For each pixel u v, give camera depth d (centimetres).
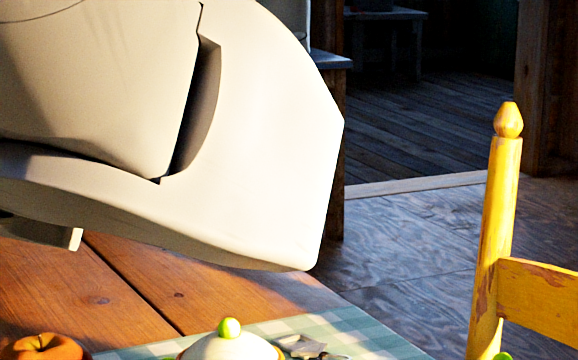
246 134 34.4
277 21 35.7
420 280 333.6
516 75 460.7
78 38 24.3
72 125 28.3
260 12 35.1
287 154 36.2
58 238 38.7
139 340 94.1
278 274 111.6
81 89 26.6
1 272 107.9
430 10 713.4
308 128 37.4
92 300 102.2
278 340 94.3
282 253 36.2
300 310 102.6
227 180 33.7
